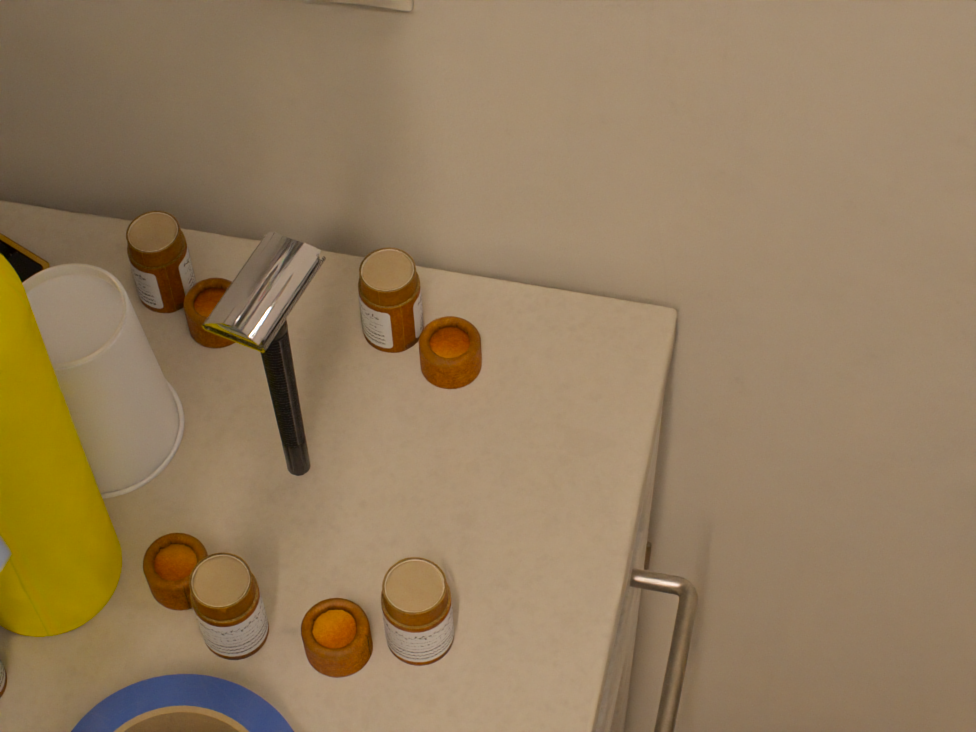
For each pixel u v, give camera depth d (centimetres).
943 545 100.7
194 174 88.3
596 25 73.9
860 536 101.8
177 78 82.6
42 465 66.5
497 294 86.5
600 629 75.4
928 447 93.1
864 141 75.8
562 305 86.0
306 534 78.5
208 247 88.7
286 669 74.5
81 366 73.3
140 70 82.7
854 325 86.2
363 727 72.8
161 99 84.1
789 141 76.9
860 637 111.7
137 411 77.3
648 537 107.2
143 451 79.1
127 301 75.2
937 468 94.5
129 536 78.6
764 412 93.9
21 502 66.8
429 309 86.0
